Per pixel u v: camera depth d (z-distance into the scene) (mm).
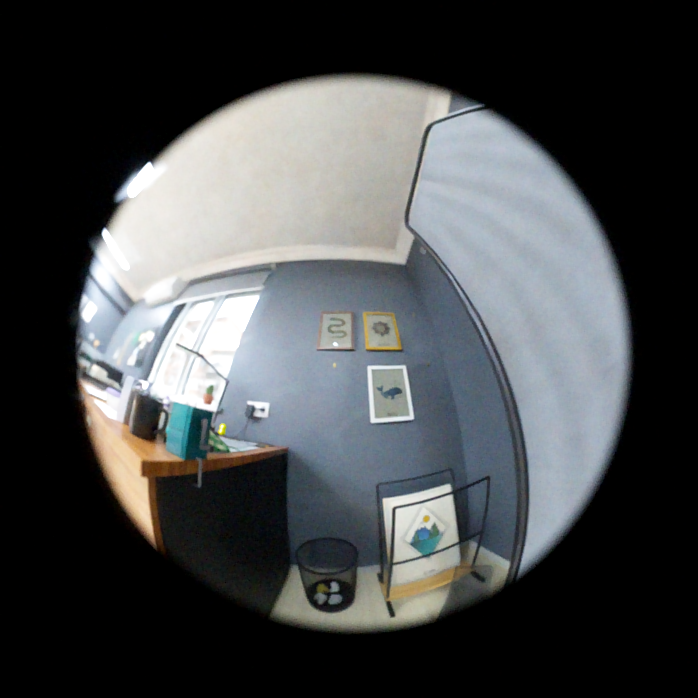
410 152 660
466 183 184
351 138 581
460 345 841
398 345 1028
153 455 95
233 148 425
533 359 141
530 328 145
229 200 869
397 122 418
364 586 245
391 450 721
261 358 928
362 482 633
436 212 325
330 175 884
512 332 177
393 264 1617
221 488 213
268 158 634
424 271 1226
